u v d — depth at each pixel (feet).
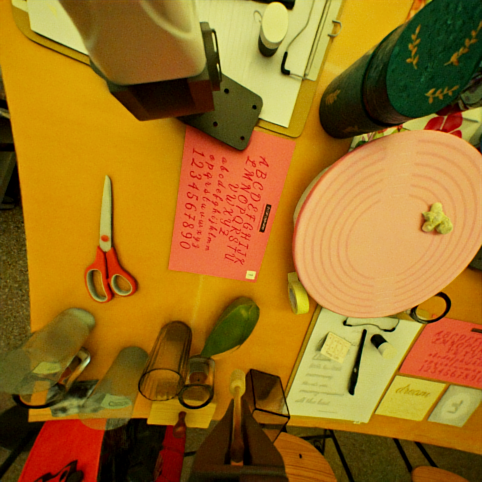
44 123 0.896
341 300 1.068
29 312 3.885
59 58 0.836
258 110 0.901
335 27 0.873
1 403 4.467
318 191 0.866
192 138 0.950
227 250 1.156
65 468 2.174
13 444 4.763
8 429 4.609
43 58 0.834
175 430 1.301
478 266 1.289
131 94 0.462
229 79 0.855
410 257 1.018
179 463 3.468
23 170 0.945
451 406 1.785
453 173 0.897
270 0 0.810
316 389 1.584
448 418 1.831
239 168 1.018
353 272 1.017
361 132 0.841
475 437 1.933
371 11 0.880
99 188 0.993
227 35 0.839
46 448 2.347
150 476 2.700
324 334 1.412
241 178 1.034
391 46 0.586
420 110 0.635
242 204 1.078
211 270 1.188
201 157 0.983
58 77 0.853
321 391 1.596
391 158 0.850
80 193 0.993
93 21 0.322
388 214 0.931
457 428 1.885
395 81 0.603
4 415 4.514
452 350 1.582
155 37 0.350
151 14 0.318
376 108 0.670
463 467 6.829
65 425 2.434
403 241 0.985
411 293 1.092
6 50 0.823
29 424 4.609
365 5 0.873
